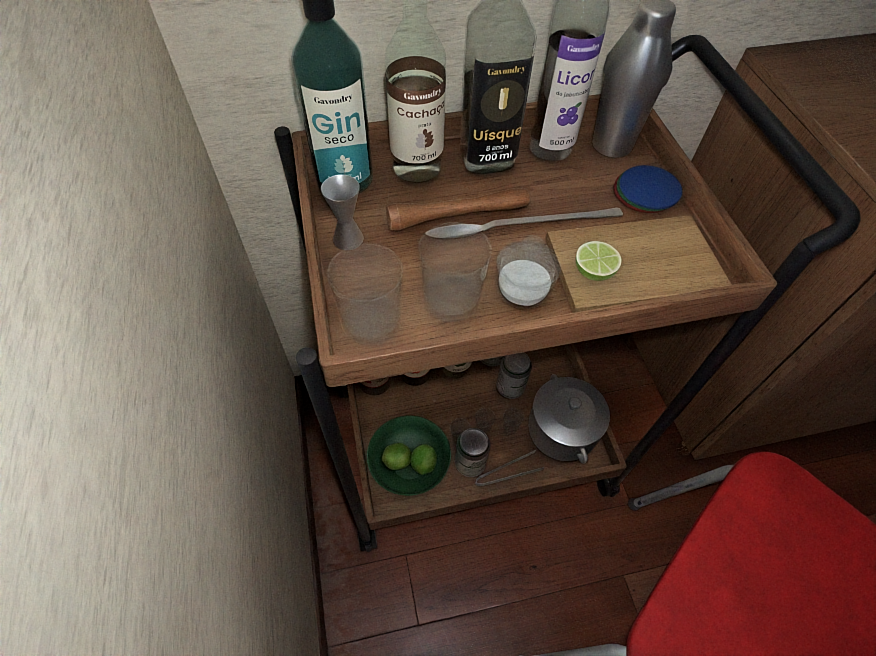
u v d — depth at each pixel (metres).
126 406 0.412
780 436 1.242
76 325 0.360
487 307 0.682
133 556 0.383
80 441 0.340
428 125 0.719
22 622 0.261
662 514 1.294
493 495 1.121
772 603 0.745
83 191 0.403
